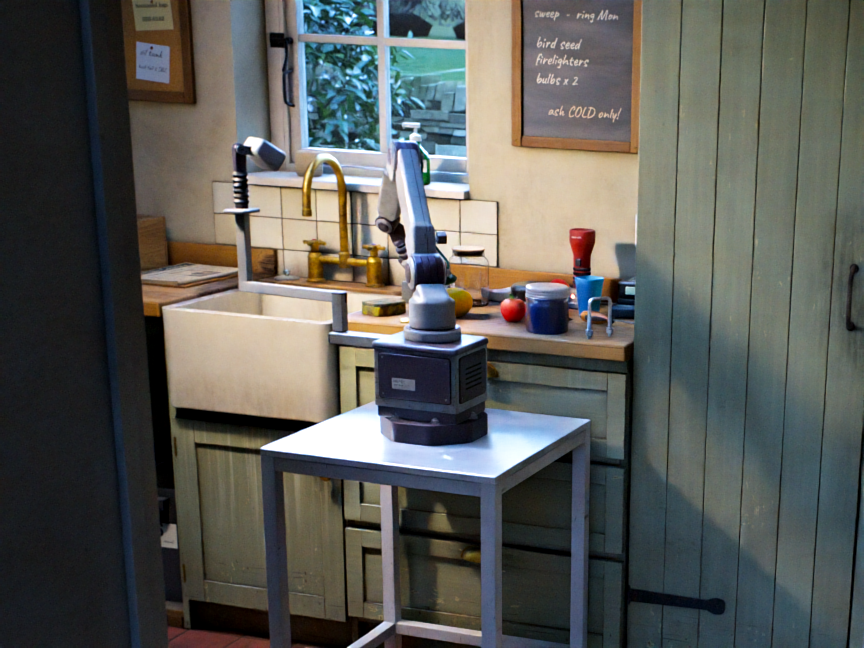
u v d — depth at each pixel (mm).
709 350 3453
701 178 3343
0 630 1574
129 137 1685
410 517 3747
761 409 3459
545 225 4016
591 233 3865
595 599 3690
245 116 4198
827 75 3212
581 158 3939
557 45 3861
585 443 3500
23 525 1590
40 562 1622
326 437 3253
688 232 3385
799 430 3450
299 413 3708
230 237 4253
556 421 3483
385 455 3135
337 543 3822
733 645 3645
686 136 3325
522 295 3841
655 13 3267
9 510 1566
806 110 3244
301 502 3824
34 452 1593
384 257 4154
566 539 3656
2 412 1540
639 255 3429
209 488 3882
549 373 3545
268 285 3320
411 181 3294
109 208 1647
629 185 3927
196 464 3863
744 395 3459
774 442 3473
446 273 3268
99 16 1596
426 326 3210
